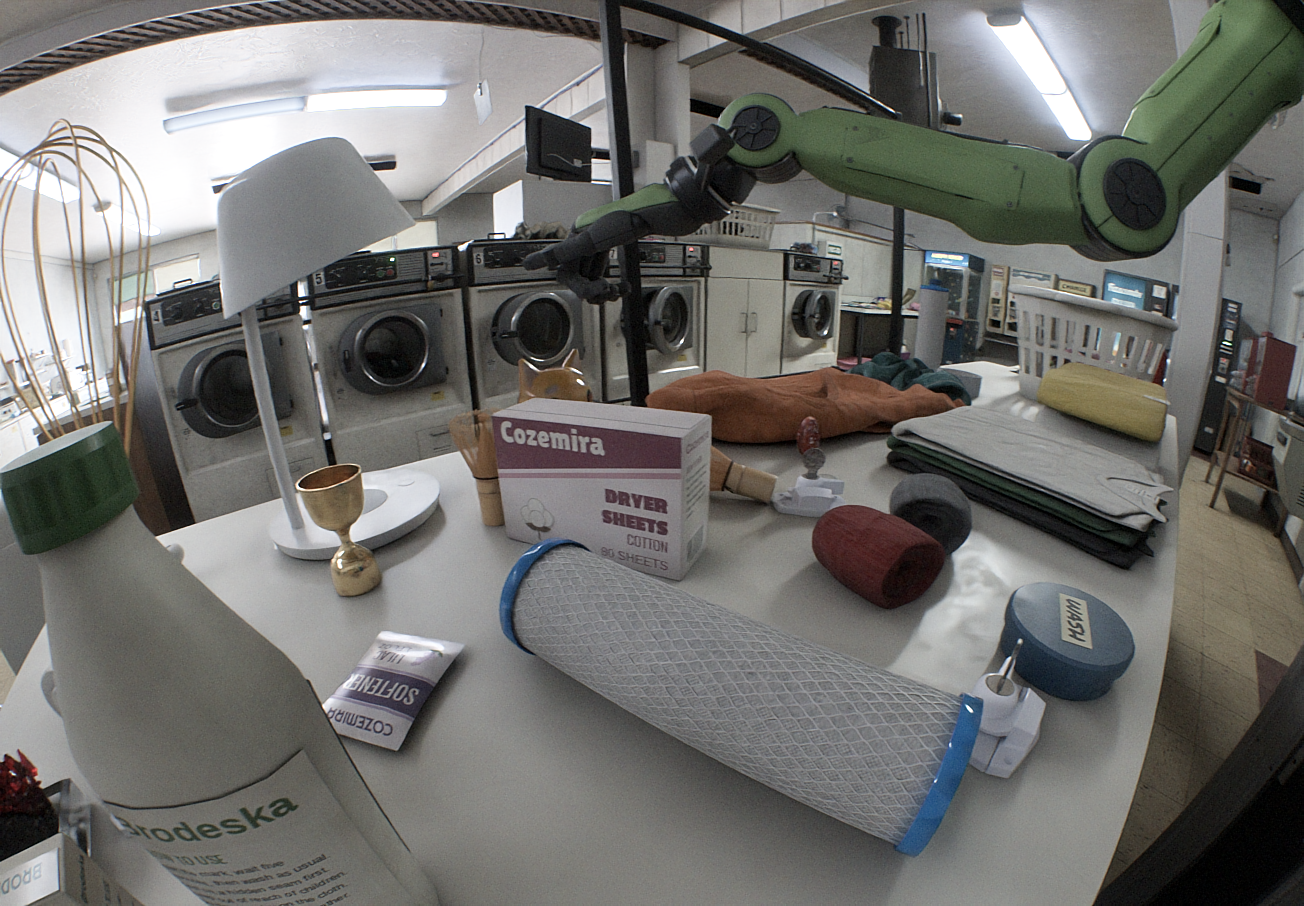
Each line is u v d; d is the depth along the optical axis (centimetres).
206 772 7.8
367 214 32.8
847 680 19.1
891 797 16.0
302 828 9.7
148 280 563.2
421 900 14.2
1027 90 262.8
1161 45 123.7
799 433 61.9
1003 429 60.9
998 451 52.7
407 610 34.7
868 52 275.8
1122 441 59.2
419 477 53.5
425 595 36.4
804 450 62.2
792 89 379.3
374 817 12.7
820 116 30.0
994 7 168.0
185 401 135.2
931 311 104.5
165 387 140.5
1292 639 116.5
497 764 23.2
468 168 592.8
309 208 29.3
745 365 320.6
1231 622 137.8
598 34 251.7
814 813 20.5
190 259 599.6
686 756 24.0
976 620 32.5
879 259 566.1
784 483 55.3
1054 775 19.9
